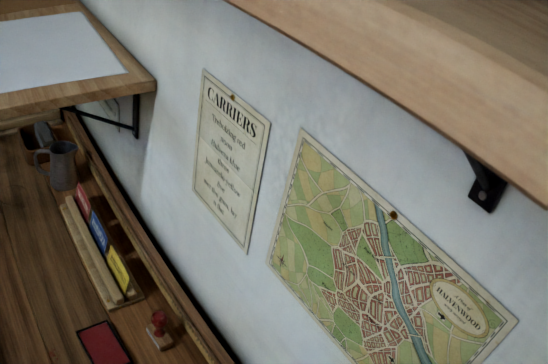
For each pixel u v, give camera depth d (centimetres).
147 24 79.5
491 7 11.9
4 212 103.3
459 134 8.7
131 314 88.1
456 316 38.3
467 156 26.8
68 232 103.0
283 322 63.7
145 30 80.8
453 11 9.8
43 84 73.1
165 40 74.6
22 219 102.9
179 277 93.9
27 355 74.5
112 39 93.5
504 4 13.3
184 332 87.1
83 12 106.2
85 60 83.1
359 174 45.3
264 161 58.5
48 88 72.3
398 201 41.9
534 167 7.5
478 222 35.1
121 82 77.7
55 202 110.2
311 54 47.0
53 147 112.5
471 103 8.3
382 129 41.6
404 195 41.1
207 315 86.4
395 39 9.5
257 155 59.1
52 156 109.2
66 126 138.8
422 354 42.6
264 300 66.6
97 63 82.7
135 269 98.1
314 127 49.3
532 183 7.6
